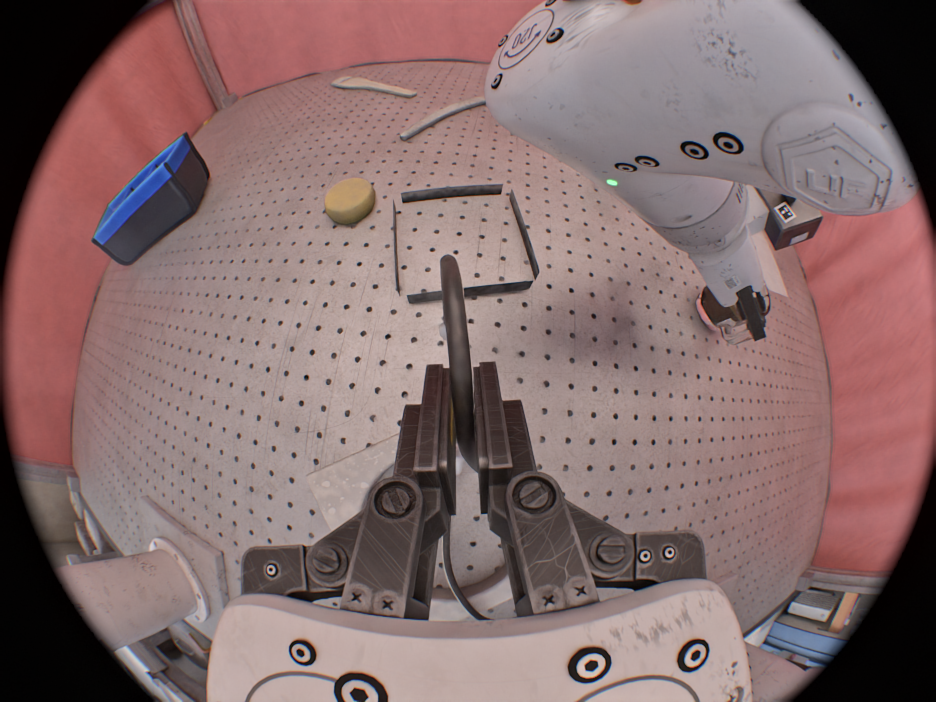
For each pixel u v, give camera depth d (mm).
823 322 331
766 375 287
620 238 323
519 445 72
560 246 310
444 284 91
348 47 417
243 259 283
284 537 200
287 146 354
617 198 113
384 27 372
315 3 242
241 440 223
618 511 230
